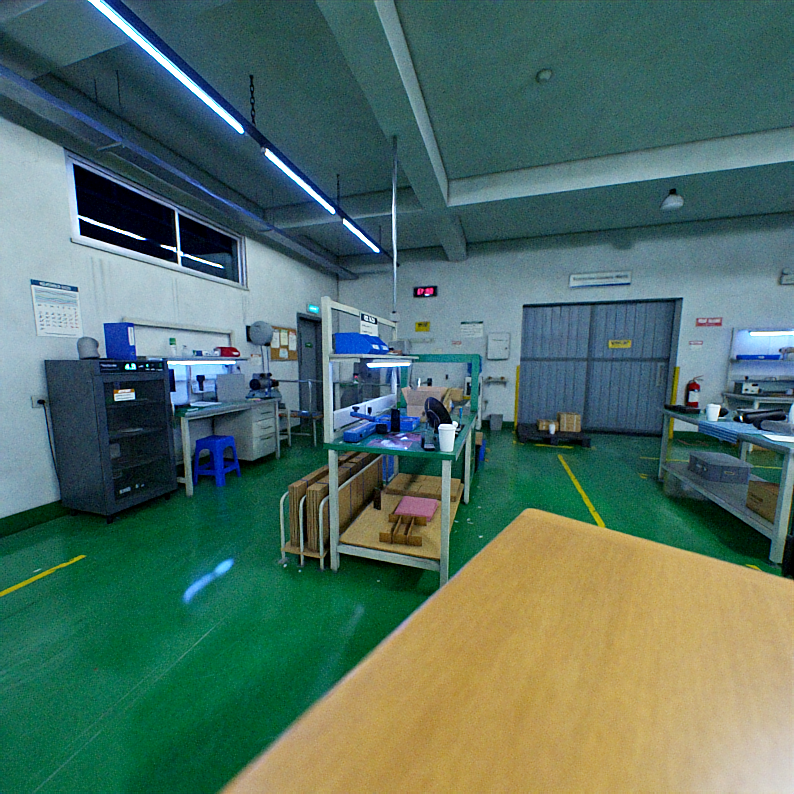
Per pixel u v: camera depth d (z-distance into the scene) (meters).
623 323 5.893
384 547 1.956
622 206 4.748
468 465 2.953
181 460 3.689
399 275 6.706
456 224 4.914
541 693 0.498
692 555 0.855
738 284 5.144
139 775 1.038
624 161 3.534
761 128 3.152
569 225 5.419
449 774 0.400
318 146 3.445
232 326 4.406
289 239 4.708
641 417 5.970
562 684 0.512
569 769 0.405
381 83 2.297
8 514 2.451
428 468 3.139
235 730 1.165
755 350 5.171
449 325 6.520
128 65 2.506
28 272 2.502
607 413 6.123
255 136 2.656
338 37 1.972
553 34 2.254
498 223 5.352
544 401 6.421
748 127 3.139
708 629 0.618
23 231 2.467
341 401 6.890
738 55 2.403
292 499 2.117
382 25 1.900
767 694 0.498
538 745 0.430
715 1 2.044
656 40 2.293
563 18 2.149
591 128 3.162
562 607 0.672
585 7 2.082
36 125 2.511
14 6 1.843
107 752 1.098
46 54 2.085
